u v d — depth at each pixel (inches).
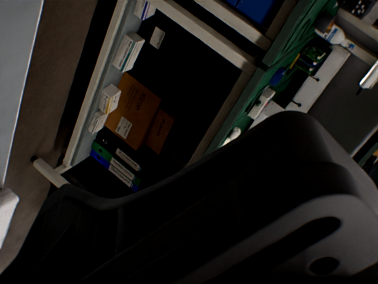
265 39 55.37
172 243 2.33
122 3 68.78
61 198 5.76
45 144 92.43
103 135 91.24
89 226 4.71
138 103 83.87
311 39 70.95
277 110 75.63
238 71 92.95
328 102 85.89
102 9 76.78
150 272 2.32
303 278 2.21
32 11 12.07
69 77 82.76
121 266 2.52
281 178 2.05
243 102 59.25
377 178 91.82
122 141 91.97
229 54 58.73
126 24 71.82
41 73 74.39
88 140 90.45
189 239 2.25
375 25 74.77
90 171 101.49
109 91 80.69
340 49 77.48
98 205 4.11
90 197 4.94
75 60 80.56
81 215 5.03
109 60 75.91
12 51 12.48
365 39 77.66
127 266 2.48
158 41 75.28
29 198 103.45
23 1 11.52
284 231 1.98
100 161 94.99
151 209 3.16
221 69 94.77
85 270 4.20
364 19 73.49
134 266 2.44
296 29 52.67
